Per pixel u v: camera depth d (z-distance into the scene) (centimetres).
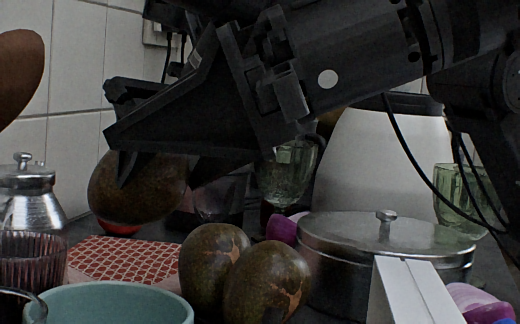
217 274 64.5
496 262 96.5
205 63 30.2
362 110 97.2
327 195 98.0
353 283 67.8
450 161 97.7
